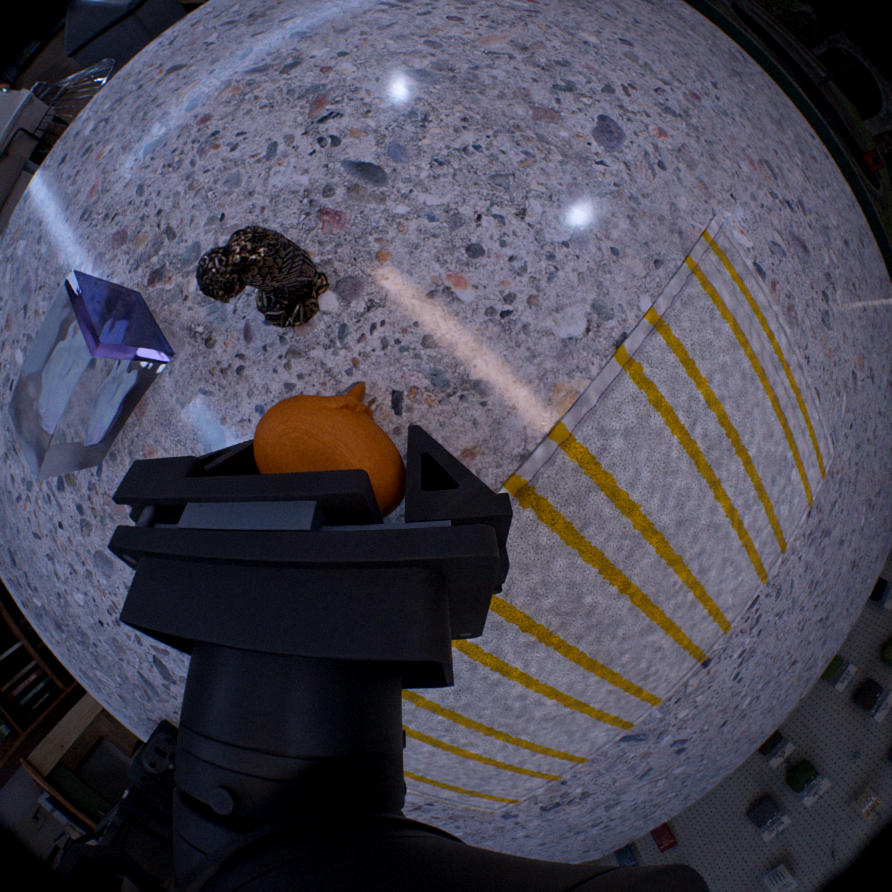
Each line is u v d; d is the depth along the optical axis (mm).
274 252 107
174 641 68
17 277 120
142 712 192
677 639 208
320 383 166
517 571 185
